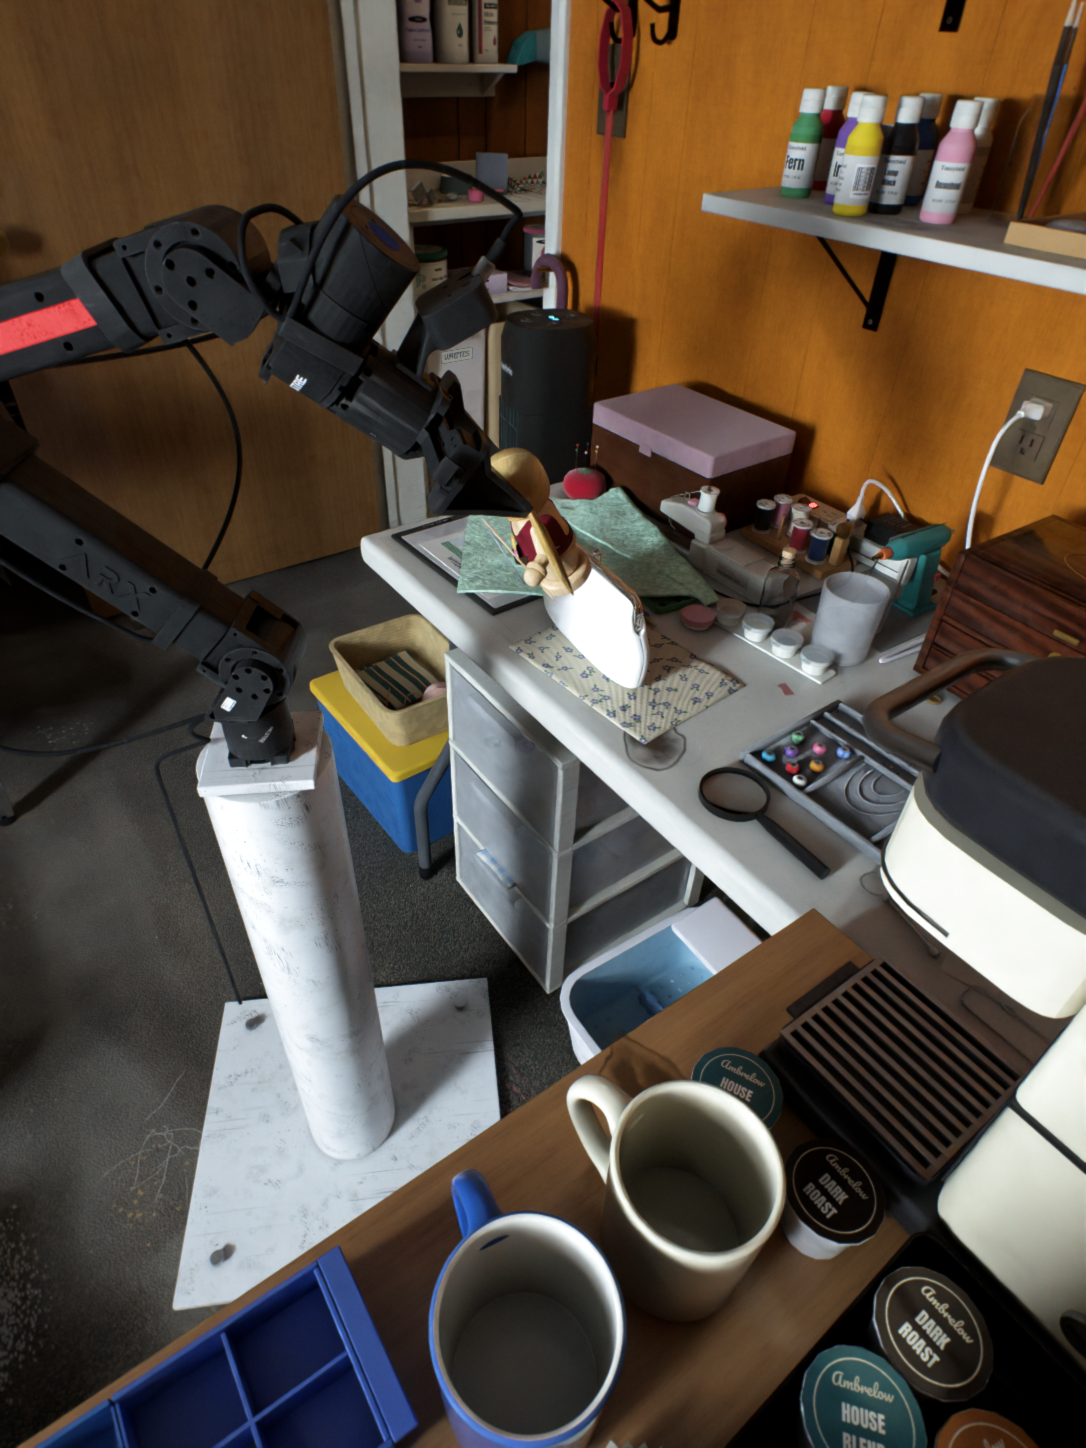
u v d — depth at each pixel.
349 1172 1.211
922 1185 0.434
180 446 2.182
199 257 0.493
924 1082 0.484
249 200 1.972
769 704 0.899
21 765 1.868
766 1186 0.395
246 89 1.854
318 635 2.293
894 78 0.965
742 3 1.082
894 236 0.812
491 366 2.724
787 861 0.728
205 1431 0.377
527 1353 0.399
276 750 0.763
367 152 2.100
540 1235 0.373
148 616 0.669
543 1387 0.389
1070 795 0.294
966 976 0.643
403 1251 0.437
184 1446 0.373
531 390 1.361
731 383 1.317
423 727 1.566
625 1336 0.331
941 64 0.921
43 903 1.580
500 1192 0.460
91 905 1.579
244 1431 0.362
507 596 1.044
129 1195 1.193
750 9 1.077
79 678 2.118
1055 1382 0.375
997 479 1.031
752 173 1.157
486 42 2.391
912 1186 0.437
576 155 1.416
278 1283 0.424
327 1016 0.983
